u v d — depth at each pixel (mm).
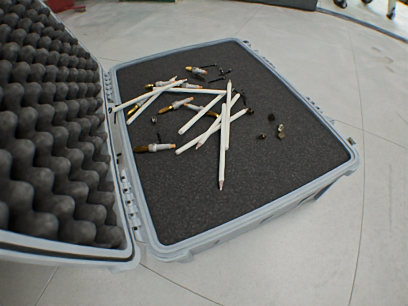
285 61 825
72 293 351
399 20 1470
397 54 961
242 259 400
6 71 182
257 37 959
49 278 364
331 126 389
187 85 464
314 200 469
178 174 346
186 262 381
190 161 360
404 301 302
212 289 367
